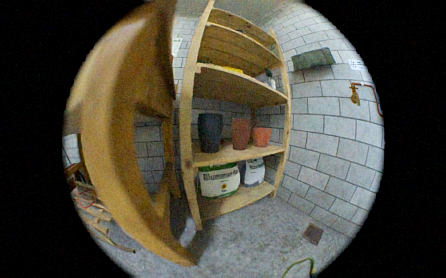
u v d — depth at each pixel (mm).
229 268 148
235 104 830
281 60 444
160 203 223
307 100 426
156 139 595
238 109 853
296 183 536
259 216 501
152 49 88
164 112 375
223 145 635
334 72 153
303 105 465
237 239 336
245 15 387
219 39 332
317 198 343
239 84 417
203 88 481
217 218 504
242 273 110
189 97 268
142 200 88
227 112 811
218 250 263
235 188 591
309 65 277
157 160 621
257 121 932
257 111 916
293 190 550
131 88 69
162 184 329
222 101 770
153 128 570
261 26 460
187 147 296
